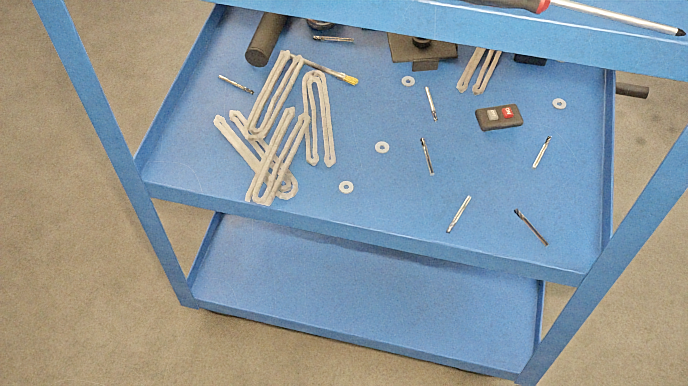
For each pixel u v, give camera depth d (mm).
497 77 890
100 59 1543
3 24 1610
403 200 779
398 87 880
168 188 756
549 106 861
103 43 1572
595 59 460
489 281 1071
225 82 885
